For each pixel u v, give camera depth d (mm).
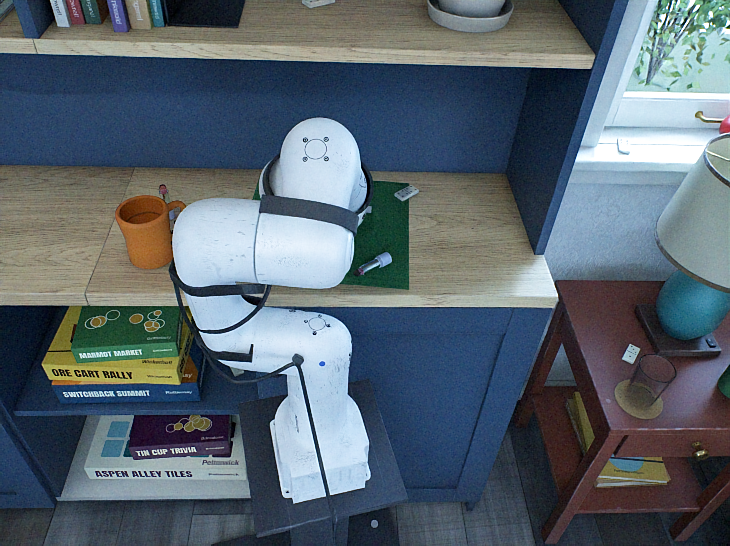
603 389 1278
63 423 1560
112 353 1237
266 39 870
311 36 884
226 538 1600
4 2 901
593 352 1349
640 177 1363
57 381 1280
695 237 1129
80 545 1571
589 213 1447
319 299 1053
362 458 843
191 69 1143
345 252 575
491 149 1287
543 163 1097
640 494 1549
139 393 1308
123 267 1072
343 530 1066
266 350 728
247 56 866
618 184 1391
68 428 1591
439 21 928
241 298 735
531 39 912
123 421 1641
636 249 1533
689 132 1361
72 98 1174
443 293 1062
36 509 1632
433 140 1267
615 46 1148
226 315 683
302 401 789
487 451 1430
